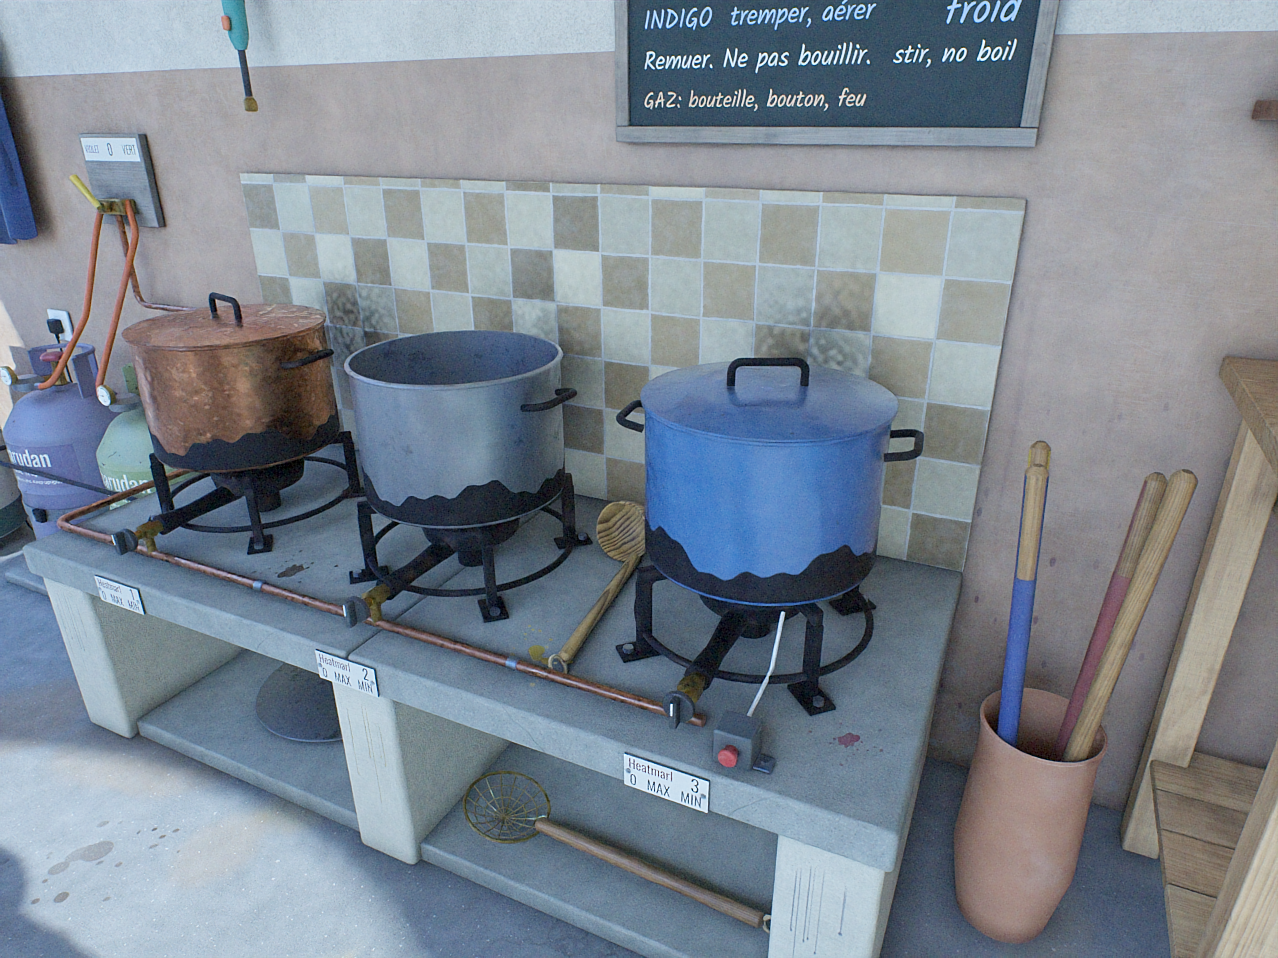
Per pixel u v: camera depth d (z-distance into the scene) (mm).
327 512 1672
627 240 1489
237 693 1744
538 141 1512
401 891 1342
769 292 1411
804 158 1325
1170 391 1221
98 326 2269
